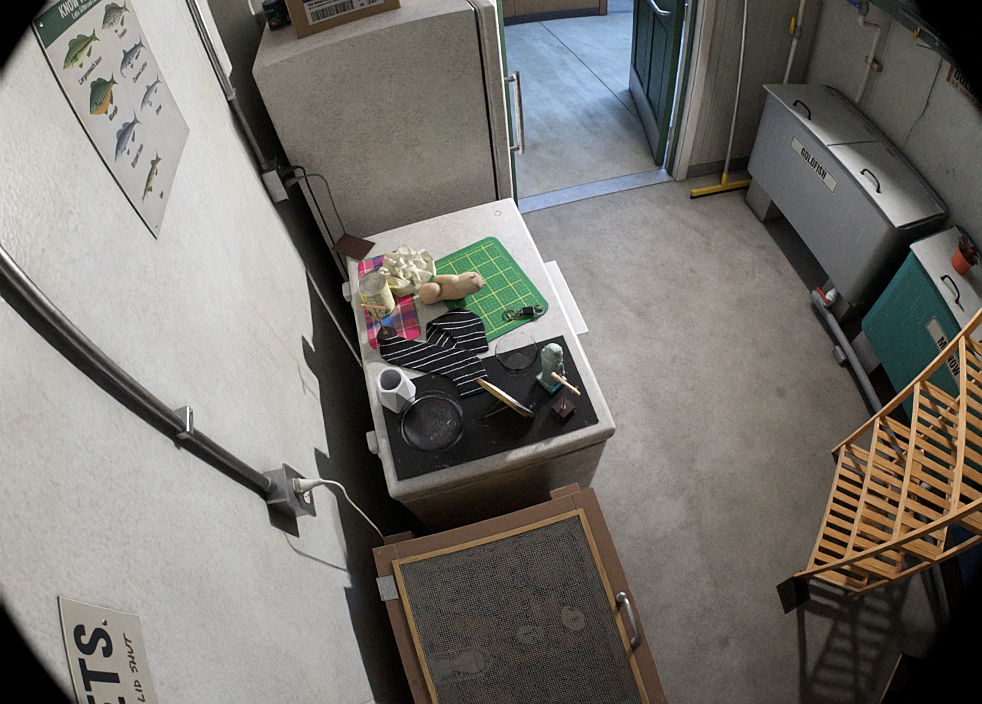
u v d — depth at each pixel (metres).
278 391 0.975
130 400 0.455
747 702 1.279
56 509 0.277
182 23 0.724
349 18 1.070
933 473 1.353
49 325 0.332
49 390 0.315
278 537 0.737
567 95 3.225
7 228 0.274
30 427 0.275
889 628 1.264
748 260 2.341
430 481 1.069
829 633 1.350
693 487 1.797
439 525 1.387
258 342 0.936
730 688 1.332
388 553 0.941
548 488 1.351
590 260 2.421
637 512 1.777
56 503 0.280
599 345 2.172
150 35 0.584
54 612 0.218
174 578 0.417
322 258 1.788
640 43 2.690
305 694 0.566
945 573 1.295
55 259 0.353
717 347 2.104
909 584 1.343
